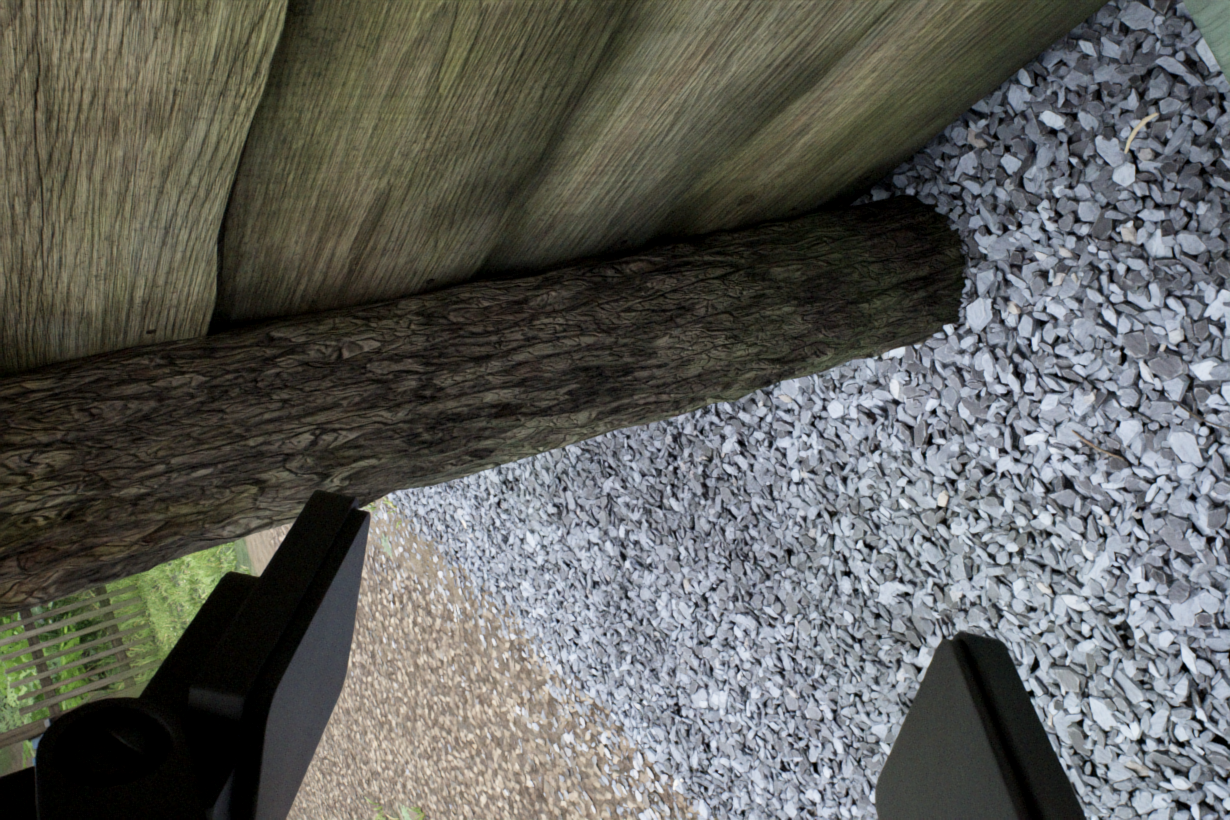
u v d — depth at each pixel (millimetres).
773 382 971
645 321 854
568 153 699
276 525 730
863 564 1306
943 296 1058
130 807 86
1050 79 942
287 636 107
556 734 2206
